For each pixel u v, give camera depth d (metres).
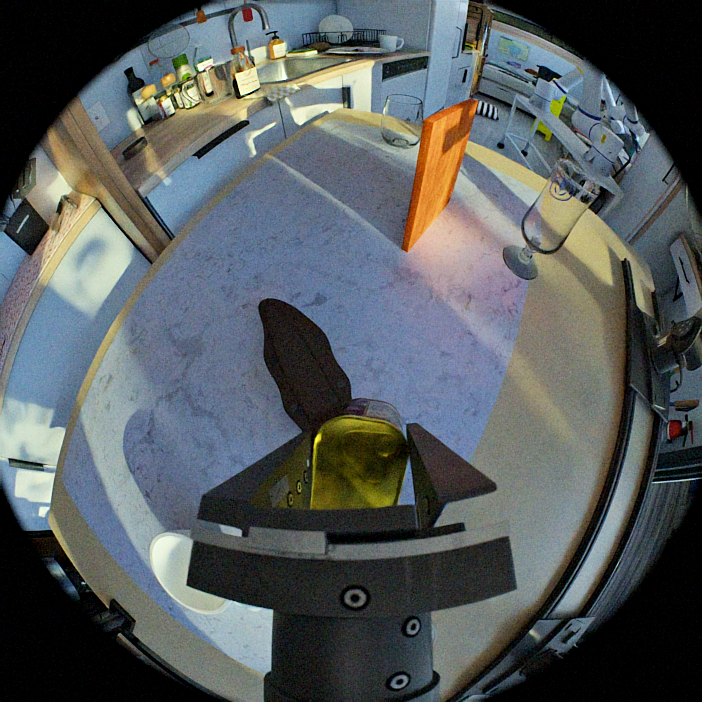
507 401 0.299
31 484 0.291
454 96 1.499
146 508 0.255
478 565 0.051
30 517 0.249
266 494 0.091
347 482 0.160
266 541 0.061
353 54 0.595
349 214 0.397
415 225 0.321
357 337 0.329
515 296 0.344
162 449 0.285
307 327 0.310
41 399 0.354
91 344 0.503
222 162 0.460
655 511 0.708
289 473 0.119
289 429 0.295
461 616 0.203
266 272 0.364
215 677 0.140
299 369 0.294
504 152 1.785
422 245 0.373
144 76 0.341
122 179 0.277
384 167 0.442
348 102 0.635
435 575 0.052
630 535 0.182
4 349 0.224
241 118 0.402
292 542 0.061
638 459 0.245
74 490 0.249
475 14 0.928
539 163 1.775
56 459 0.415
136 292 0.371
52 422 0.400
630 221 0.741
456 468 0.087
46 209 0.346
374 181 0.426
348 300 0.345
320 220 0.394
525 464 0.271
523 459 0.273
